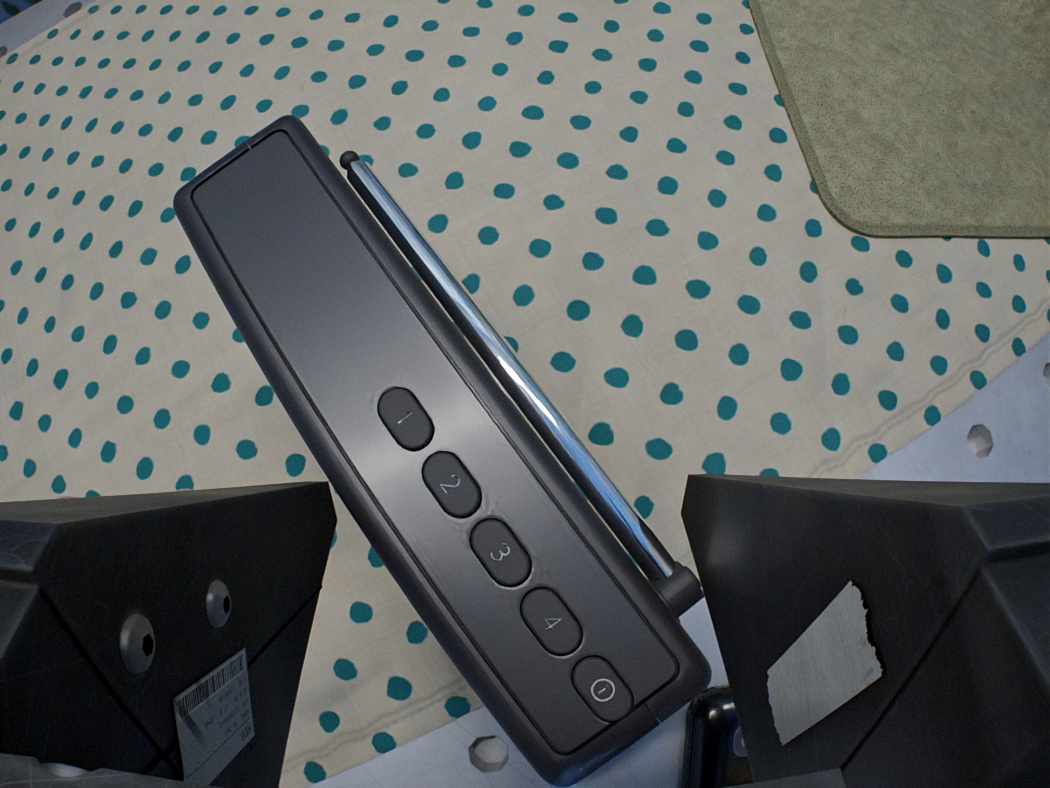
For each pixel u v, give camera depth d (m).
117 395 0.229
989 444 0.215
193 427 0.225
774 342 0.224
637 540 0.128
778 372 0.221
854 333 0.223
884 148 0.240
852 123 0.243
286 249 0.136
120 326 0.236
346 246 0.135
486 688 0.113
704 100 0.250
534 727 0.111
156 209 0.248
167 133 0.258
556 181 0.242
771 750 0.085
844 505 0.069
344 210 0.137
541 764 0.109
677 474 0.214
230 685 0.077
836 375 0.220
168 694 0.061
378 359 0.129
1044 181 0.235
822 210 0.236
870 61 0.251
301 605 0.111
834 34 0.256
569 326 0.228
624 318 0.228
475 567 0.118
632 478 0.215
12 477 0.223
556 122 0.249
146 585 0.060
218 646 0.076
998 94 0.246
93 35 0.281
